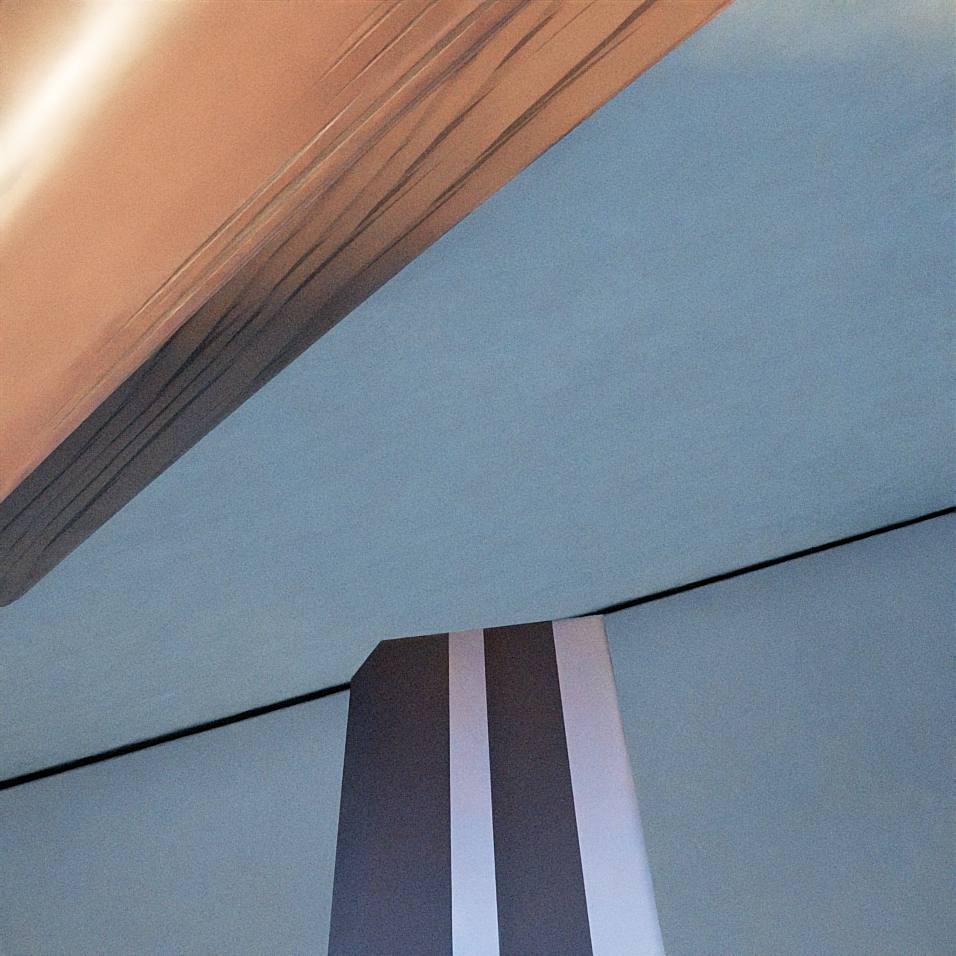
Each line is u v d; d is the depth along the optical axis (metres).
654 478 0.377
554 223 0.203
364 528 0.314
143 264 0.071
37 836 0.411
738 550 0.541
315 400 0.231
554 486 0.344
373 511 0.304
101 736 0.409
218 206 0.068
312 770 0.462
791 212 0.234
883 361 0.353
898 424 0.434
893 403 0.403
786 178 0.220
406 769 0.101
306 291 0.151
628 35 0.127
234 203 0.069
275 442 0.242
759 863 0.543
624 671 0.537
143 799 0.431
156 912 0.422
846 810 0.573
